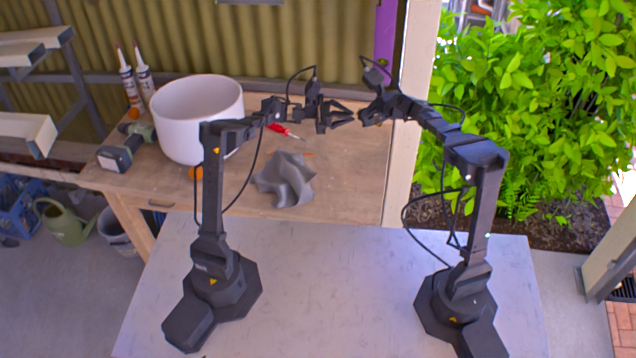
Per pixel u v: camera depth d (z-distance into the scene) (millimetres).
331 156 1413
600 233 2152
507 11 3752
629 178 2513
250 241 1139
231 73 1572
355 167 1374
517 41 1753
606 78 1598
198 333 922
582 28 1343
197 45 1514
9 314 1906
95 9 1457
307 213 1244
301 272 1068
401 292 1020
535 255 2129
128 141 1424
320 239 1139
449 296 909
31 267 2126
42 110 1953
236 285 973
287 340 940
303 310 993
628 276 1988
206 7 1384
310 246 1124
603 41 1376
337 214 1239
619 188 2450
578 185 2044
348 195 1290
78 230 2192
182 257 1105
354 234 1148
